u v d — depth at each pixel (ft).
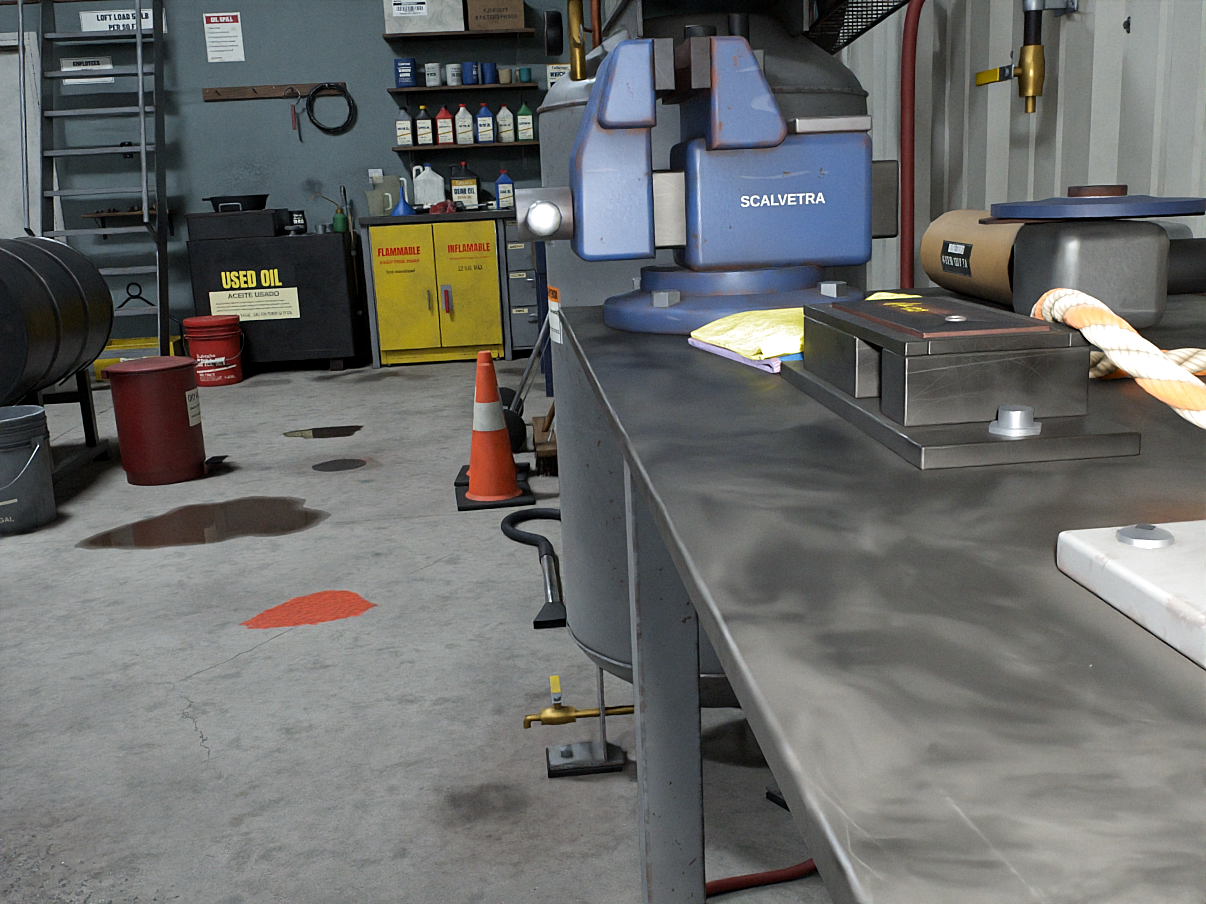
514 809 6.125
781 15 5.510
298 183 23.107
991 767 0.581
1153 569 0.758
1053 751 0.594
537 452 13.022
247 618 9.124
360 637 8.626
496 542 10.811
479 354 12.929
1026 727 0.621
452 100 23.022
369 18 22.515
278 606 9.356
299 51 22.532
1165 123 4.017
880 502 1.060
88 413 14.671
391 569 10.168
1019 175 5.161
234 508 12.441
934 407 1.243
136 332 23.476
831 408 1.477
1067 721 0.625
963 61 5.686
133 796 6.426
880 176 2.393
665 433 1.395
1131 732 0.609
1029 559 0.887
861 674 0.697
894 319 1.379
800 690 0.679
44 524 12.125
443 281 21.808
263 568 10.355
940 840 0.519
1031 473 1.136
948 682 0.680
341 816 6.129
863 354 1.404
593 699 7.404
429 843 5.837
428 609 9.146
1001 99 5.387
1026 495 1.061
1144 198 1.999
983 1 5.404
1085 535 0.835
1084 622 0.760
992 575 0.856
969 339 1.229
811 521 1.012
